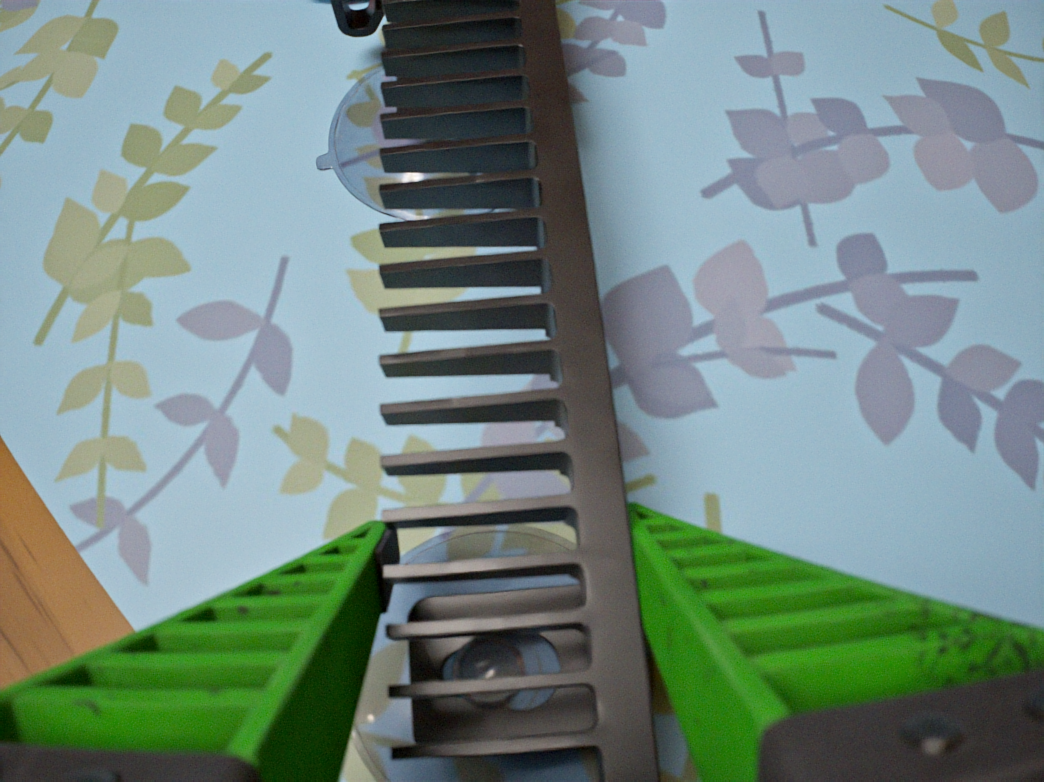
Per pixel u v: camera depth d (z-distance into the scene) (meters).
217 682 0.075
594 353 0.129
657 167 0.192
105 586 0.156
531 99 0.150
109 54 0.217
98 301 0.183
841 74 0.204
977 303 0.175
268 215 0.190
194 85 0.209
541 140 0.146
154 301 0.182
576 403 0.125
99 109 0.208
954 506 0.157
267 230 0.188
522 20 0.159
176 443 0.168
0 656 0.151
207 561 0.158
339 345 0.176
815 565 0.094
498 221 0.140
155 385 0.173
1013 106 0.199
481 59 0.159
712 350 0.173
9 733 0.065
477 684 0.109
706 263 0.181
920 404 0.166
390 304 0.179
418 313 0.132
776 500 0.159
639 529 0.119
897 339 0.172
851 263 0.180
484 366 0.133
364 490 0.163
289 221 0.189
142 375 0.175
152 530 0.160
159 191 0.195
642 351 0.173
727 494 0.160
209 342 0.177
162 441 0.168
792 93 0.201
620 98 0.201
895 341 0.172
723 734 0.069
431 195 0.145
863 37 0.209
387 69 0.159
